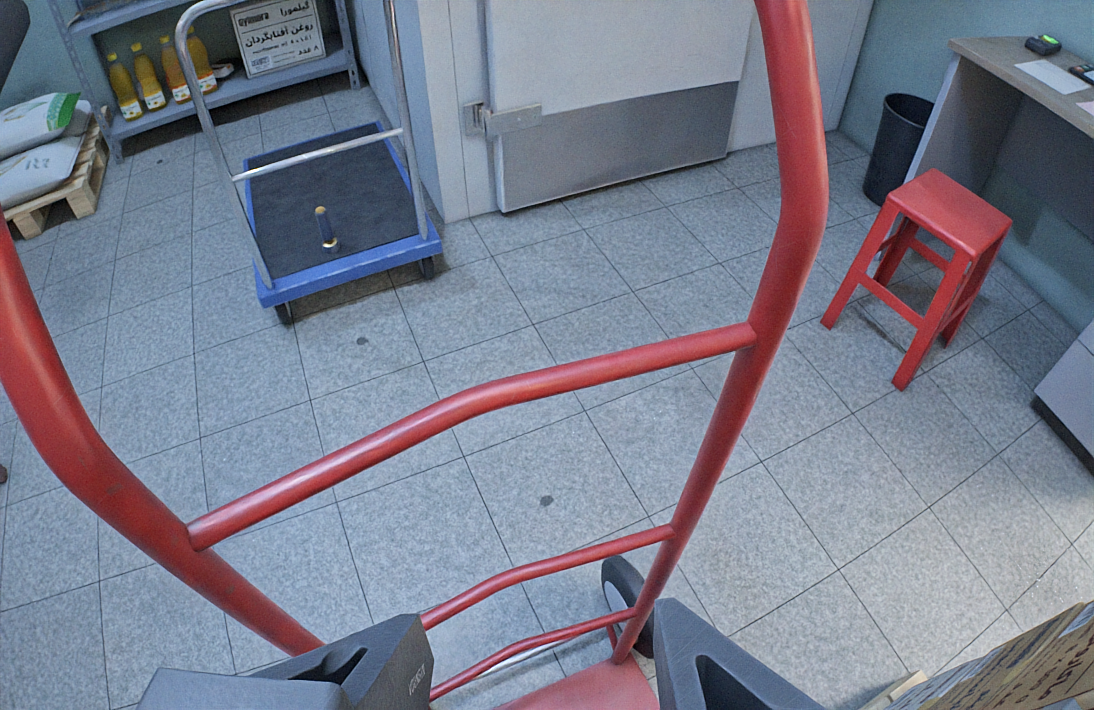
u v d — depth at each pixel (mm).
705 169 2115
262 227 1643
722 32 1720
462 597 527
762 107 2103
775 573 1163
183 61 993
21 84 2134
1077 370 1205
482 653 1069
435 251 1610
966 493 1258
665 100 1826
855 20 1966
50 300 1706
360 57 2657
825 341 1578
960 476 1289
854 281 1469
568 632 771
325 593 1137
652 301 1675
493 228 1885
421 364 1530
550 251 1812
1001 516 1211
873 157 1946
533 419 1423
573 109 1716
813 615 1099
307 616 1103
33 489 1248
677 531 565
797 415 1422
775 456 1348
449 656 1063
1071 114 1026
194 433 1382
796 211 286
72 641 1014
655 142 1934
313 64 2476
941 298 1264
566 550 1210
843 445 1362
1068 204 1493
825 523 1232
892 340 1580
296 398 1458
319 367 1523
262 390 1473
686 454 1357
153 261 1818
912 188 1300
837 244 1851
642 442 1380
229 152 2258
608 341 1580
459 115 1650
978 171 1705
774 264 314
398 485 1306
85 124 2171
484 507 1274
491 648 1075
